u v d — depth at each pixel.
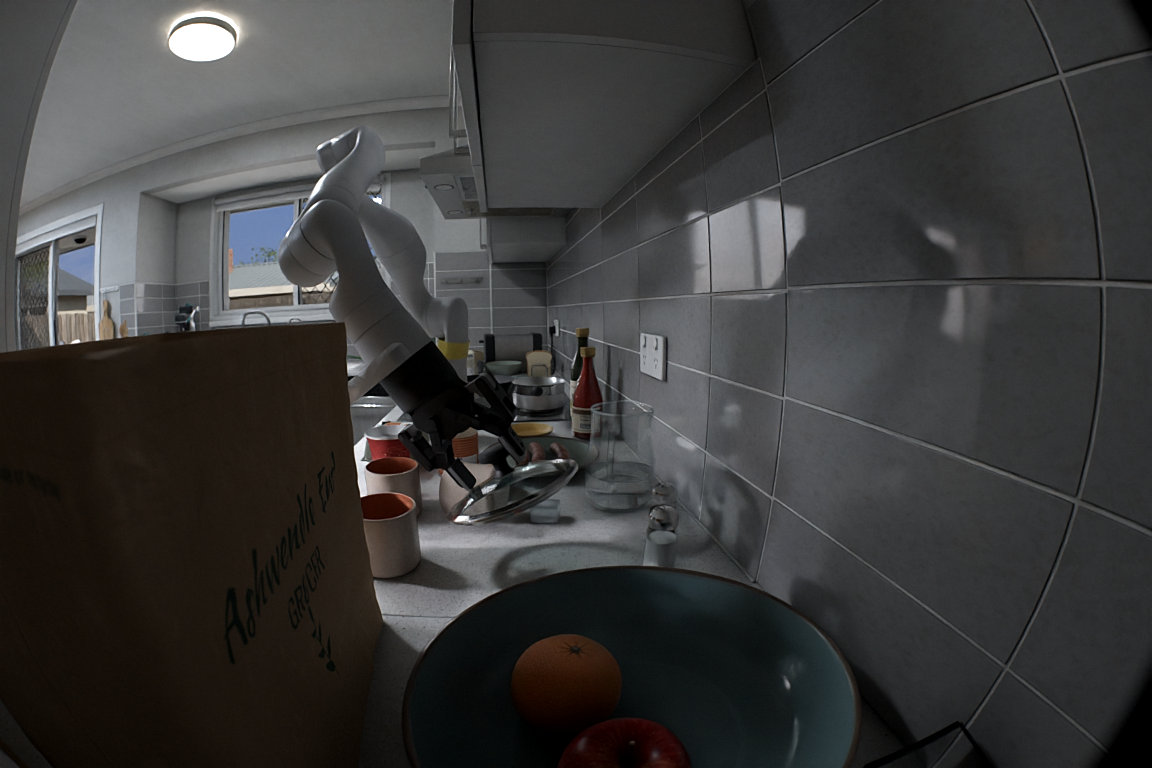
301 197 2.735
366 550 0.360
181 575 0.103
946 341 0.185
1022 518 0.113
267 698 0.134
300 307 2.869
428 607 0.403
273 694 0.139
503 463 0.491
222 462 0.144
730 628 0.295
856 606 0.242
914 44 0.154
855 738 0.126
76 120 1.380
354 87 2.010
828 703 0.175
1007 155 0.114
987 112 0.118
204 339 0.136
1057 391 0.099
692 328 0.597
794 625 0.250
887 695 0.175
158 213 2.466
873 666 0.202
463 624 0.292
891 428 0.235
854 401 0.278
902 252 0.218
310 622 0.204
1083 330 0.081
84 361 0.068
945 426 0.184
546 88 0.465
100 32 0.864
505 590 0.330
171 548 0.100
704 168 0.517
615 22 0.346
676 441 0.660
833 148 0.272
